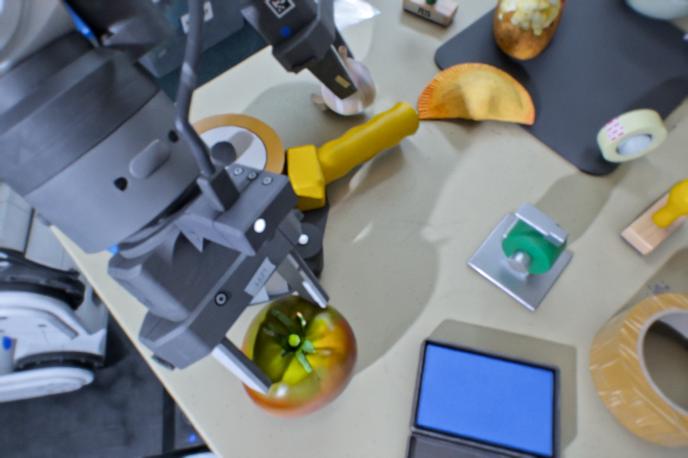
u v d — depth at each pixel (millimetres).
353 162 452
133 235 245
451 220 459
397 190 475
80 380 861
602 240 451
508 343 404
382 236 450
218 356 300
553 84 540
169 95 1559
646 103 528
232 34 1697
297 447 364
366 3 607
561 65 554
